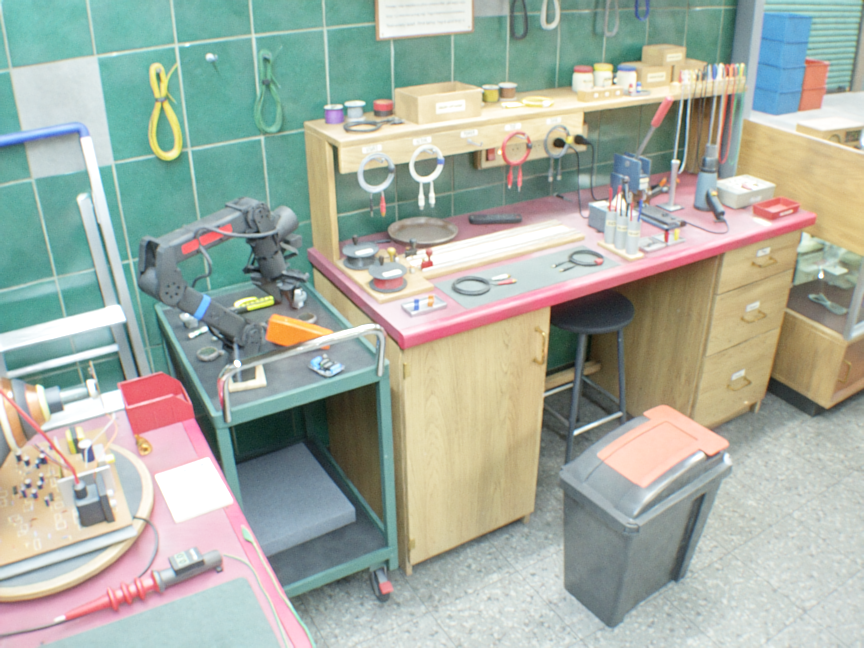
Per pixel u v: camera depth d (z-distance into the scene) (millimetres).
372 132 1899
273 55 1906
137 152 1833
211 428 2271
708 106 2662
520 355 1988
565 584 2082
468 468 2068
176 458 1410
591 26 2371
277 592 1116
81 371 1986
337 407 2335
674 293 2500
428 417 1911
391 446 1828
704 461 1837
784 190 2639
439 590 2110
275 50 1903
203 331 1879
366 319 1936
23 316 1845
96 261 1830
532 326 1966
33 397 1132
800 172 2558
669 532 1918
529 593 2090
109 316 1818
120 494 1226
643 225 2318
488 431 2047
